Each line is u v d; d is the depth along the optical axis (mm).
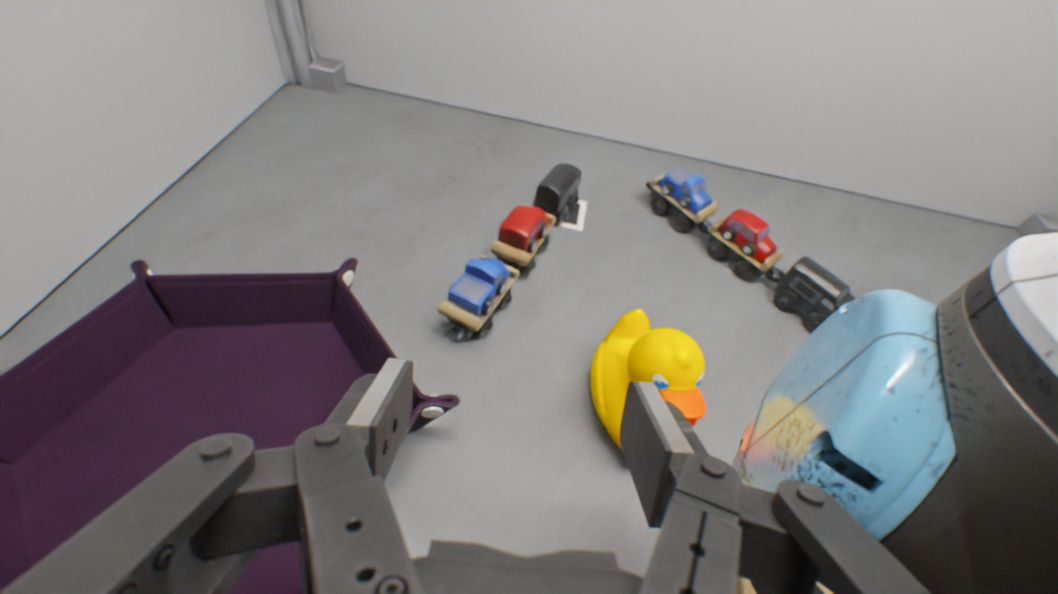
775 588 94
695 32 456
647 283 407
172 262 344
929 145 507
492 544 255
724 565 69
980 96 464
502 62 504
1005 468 92
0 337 327
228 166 421
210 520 84
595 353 322
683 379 249
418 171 459
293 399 287
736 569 69
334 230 390
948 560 102
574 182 422
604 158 527
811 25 438
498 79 518
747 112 507
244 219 382
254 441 267
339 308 313
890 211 548
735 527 77
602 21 460
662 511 108
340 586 59
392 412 116
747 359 368
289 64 508
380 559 63
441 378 316
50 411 252
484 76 518
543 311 368
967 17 417
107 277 327
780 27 443
